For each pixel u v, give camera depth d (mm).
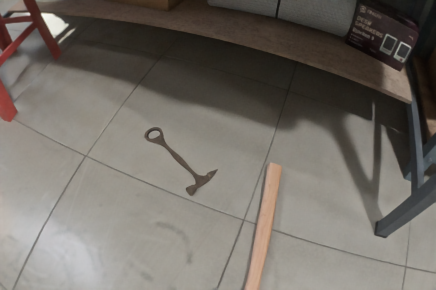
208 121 720
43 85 779
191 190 591
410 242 551
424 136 742
